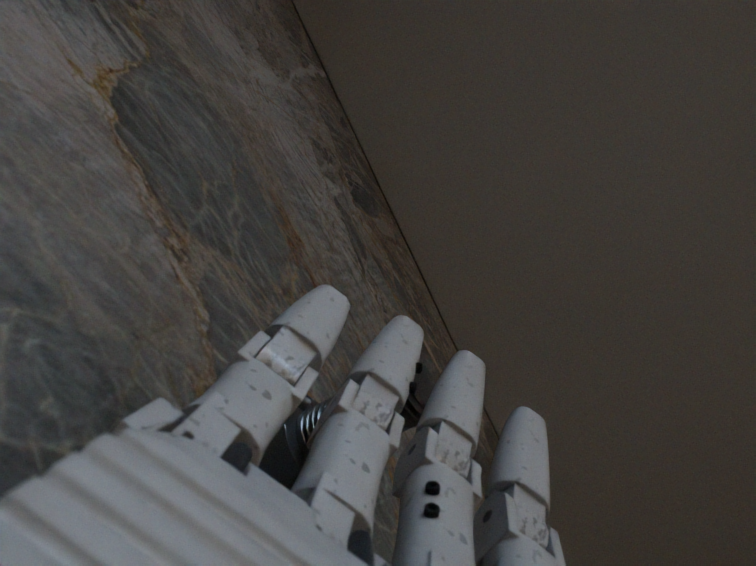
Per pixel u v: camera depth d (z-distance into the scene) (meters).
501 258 0.393
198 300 0.205
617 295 0.357
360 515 0.079
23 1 0.206
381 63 0.447
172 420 0.068
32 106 0.184
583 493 0.359
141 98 0.237
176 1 0.308
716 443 0.328
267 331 0.114
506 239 0.392
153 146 0.227
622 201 0.359
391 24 0.444
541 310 0.378
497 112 0.400
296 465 0.175
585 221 0.368
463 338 0.402
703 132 0.340
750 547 0.317
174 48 0.281
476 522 0.118
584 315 0.365
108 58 0.232
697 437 0.332
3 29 0.191
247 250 0.247
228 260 0.232
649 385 0.346
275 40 0.409
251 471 0.063
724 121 0.335
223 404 0.080
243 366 0.094
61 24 0.217
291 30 0.452
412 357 0.131
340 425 0.099
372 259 0.358
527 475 0.123
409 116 0.432
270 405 0.089
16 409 0.134
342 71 0.463
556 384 0.371
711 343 0.332
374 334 0.308
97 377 0.155
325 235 0.319
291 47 0.431
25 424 0.134
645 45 0.358
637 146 0.356
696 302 0.336
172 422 0.067
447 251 0.412
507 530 0.105
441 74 0.422
